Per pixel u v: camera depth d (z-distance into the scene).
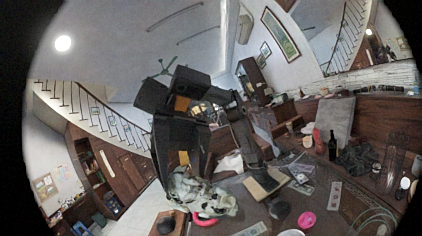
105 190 1.280
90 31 0.458
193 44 2.617
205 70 4.938
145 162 2.715
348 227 0.091
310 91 1.210
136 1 0.624
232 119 0.465
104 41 0.864
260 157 0.487
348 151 0.455
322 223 0.175
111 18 0.591
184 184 0.137
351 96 0.492
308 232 0.179
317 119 0.801
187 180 0.140
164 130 0.147
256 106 2.692
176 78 0.157
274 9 0.876
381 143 0.241
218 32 2.474
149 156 2.991
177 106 0.206
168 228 0.512
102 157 1.424
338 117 0.555
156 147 0.134
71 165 0.829
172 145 0.200
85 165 0.991
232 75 5.962
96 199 0.941
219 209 0.120
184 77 0.160
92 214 0.777
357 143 0.450
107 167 1.457
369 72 0.301
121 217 1.124
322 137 0.718
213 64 4.629
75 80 0.861
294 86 1.520
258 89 2.505
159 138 0.140
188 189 0.137
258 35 1.650
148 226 0.937
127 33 1.109
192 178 0.139
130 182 1.886
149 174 2.644
